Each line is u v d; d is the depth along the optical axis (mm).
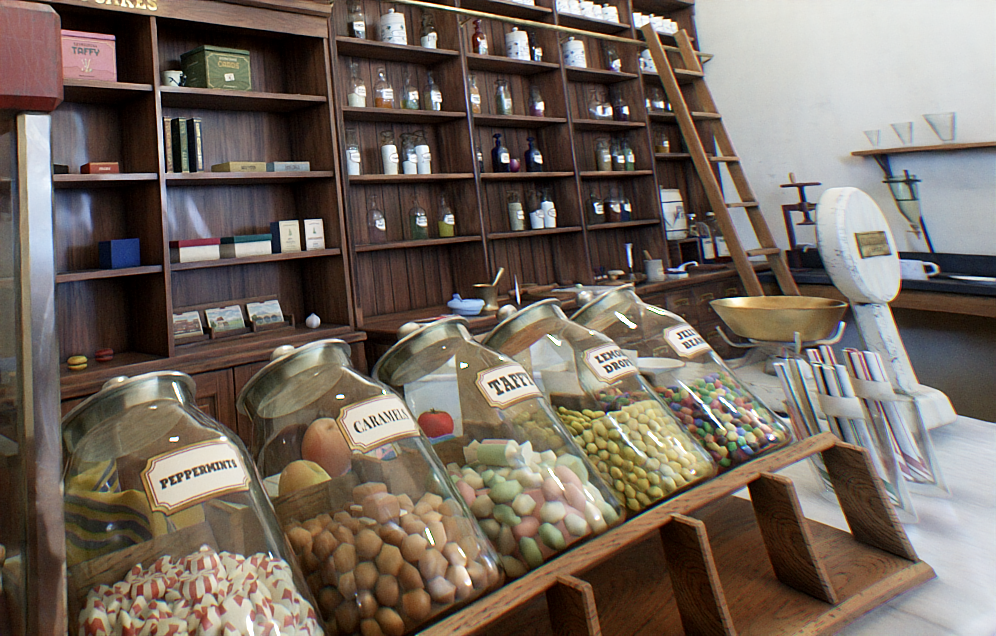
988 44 3834
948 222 3893
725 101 4614
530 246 3690
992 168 3811
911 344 3988
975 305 3497
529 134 3840
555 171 3774
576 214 3678
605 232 4102
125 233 2439
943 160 3904
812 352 1047
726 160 3958
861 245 1221
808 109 4280
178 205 2571
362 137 3140
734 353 3874
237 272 2668
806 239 4275
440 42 3407
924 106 3950
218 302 2548
